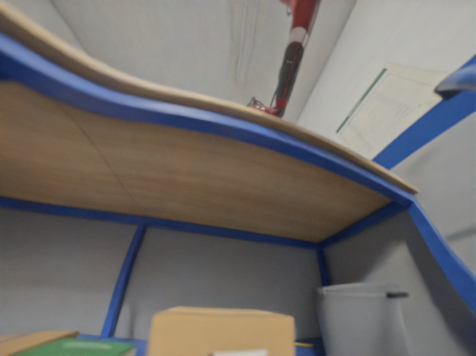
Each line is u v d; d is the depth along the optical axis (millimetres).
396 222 569
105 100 227
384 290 331
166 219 792
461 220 381
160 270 709
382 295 316
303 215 711
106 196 588
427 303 430
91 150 369
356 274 754
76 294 546
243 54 1106
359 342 319
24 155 388
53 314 495
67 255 595
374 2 794
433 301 416
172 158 424
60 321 492
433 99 471
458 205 389
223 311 373
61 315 501
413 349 445
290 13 415
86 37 1099
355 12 916
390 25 673
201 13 960
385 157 625
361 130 764
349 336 340
